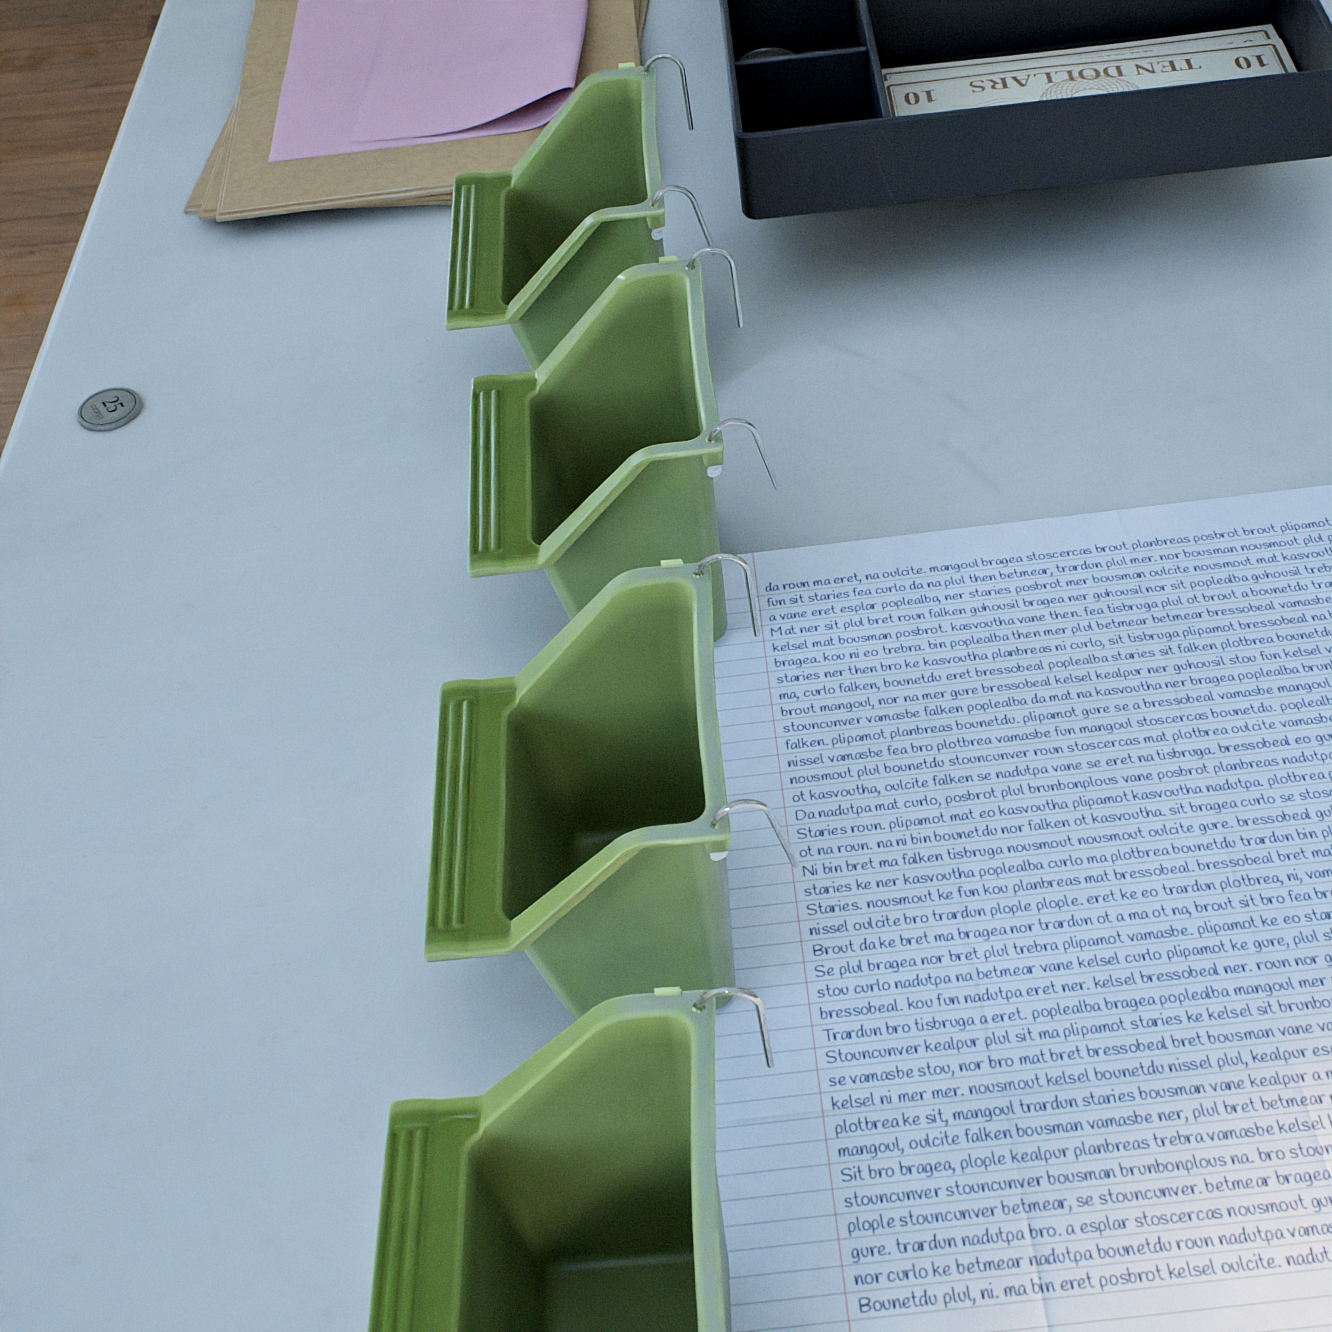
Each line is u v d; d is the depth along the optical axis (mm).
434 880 489
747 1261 473
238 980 546
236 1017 538
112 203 834
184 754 608
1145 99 685
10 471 714
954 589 624
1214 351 695
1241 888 534
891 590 626
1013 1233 471
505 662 622
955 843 554
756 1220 480
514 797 516
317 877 569
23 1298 485
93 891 573
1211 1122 487
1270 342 695
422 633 635
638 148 703
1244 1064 497
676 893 472
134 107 889
